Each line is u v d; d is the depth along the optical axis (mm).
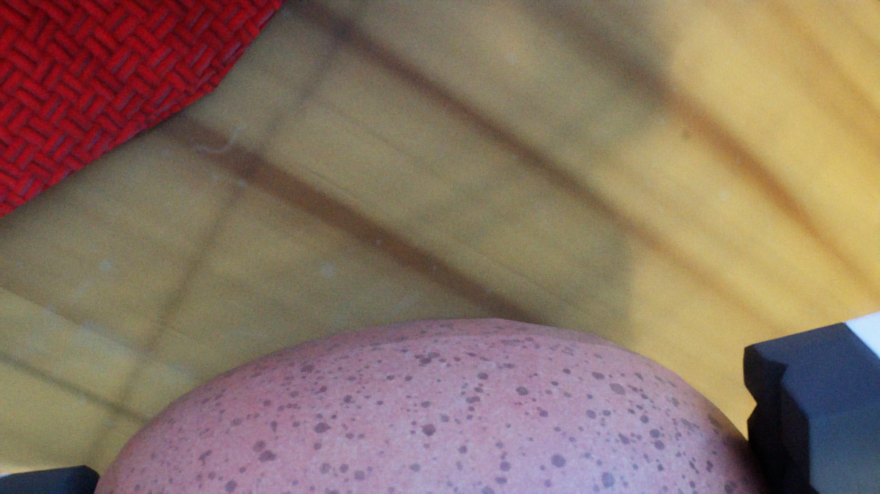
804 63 117
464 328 81
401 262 106
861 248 129
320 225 102
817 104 120
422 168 104
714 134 115
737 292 123
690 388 82
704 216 118
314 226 102
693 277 120
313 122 98
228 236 99
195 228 97
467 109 104
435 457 64
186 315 100
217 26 85
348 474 63
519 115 106
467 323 83
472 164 106
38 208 91
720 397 127
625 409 71
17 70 75
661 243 117
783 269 125
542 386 71
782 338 75
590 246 114
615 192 113
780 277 125
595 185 112
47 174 83
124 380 99
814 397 65
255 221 99
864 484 64
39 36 74
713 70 113
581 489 64
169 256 97
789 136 119
